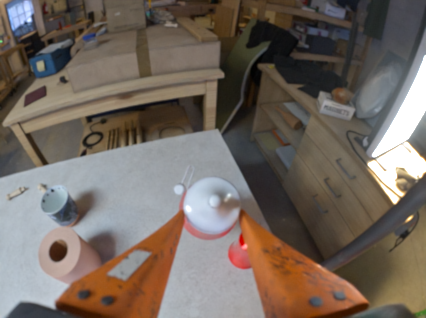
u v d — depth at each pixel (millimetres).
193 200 145
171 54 701
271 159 1542
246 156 1694
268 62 1450
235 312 334
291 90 1054
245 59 1601
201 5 3071
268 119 1686
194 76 737
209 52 738
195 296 356
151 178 556
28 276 326
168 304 341
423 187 92
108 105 732
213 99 857
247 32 1625
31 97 666
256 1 1482
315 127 958
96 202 492
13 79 2835
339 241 889
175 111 1673
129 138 1344
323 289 56
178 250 423
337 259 190
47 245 302
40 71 804
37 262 356
